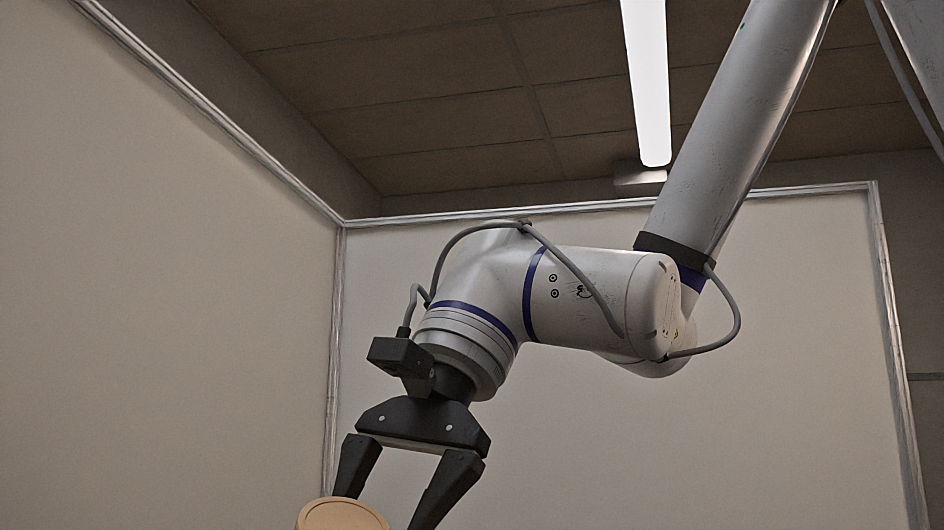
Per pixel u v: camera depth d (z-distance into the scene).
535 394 1.833
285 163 3.956
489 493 1.792
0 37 1.005
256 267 1.622
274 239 1.707
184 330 1.360
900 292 4.305
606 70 3.711
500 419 1.835
